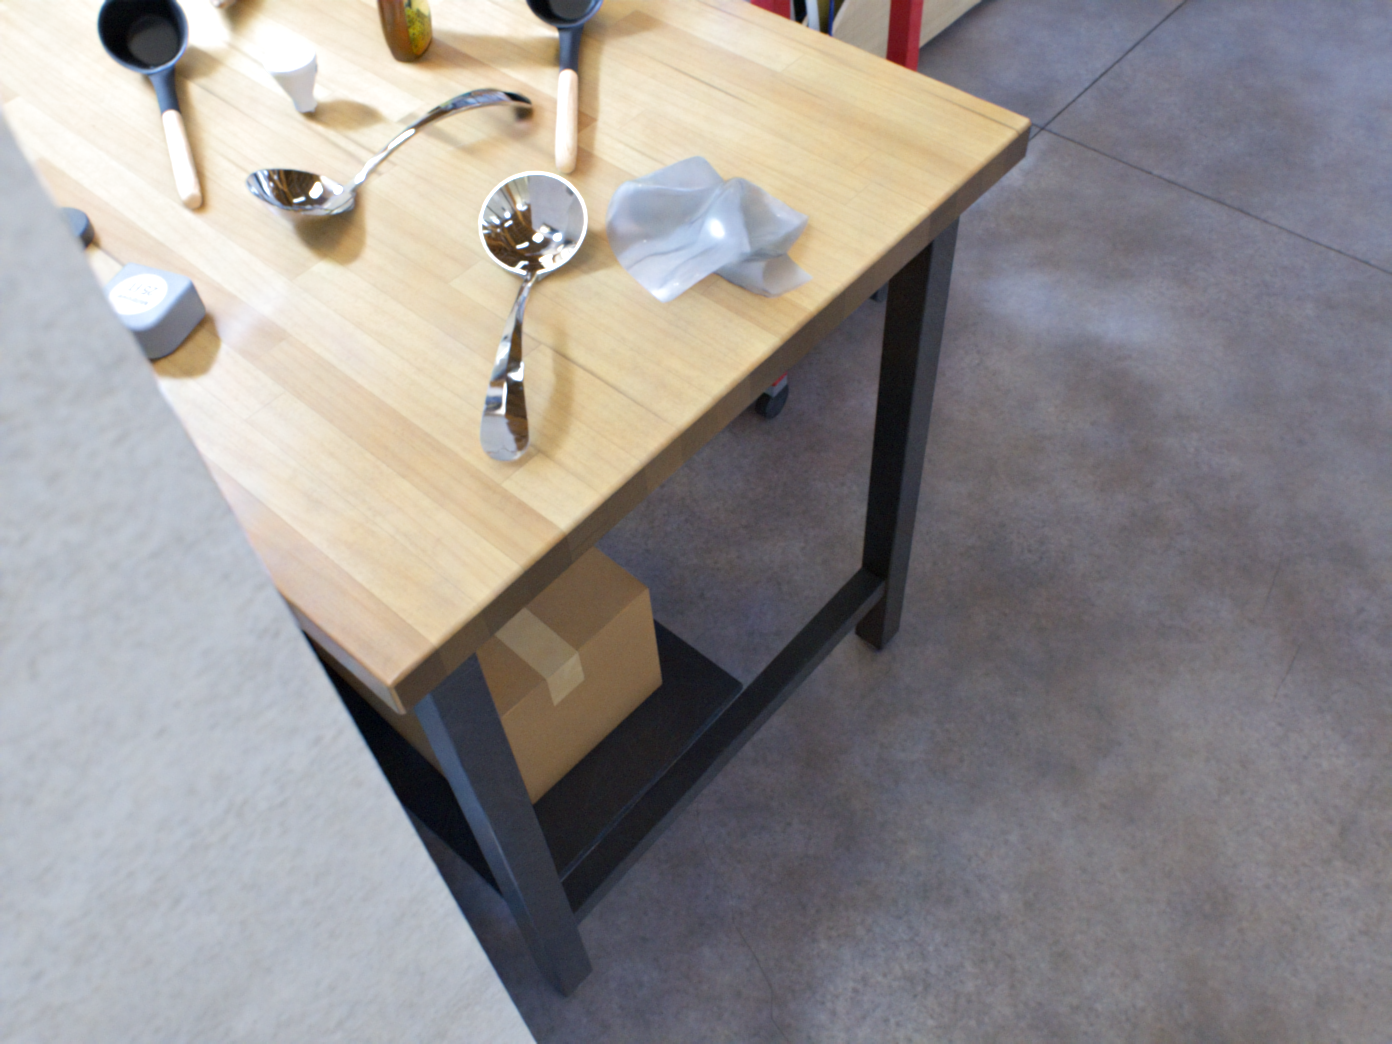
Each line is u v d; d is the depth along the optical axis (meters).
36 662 0.340
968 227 2.439
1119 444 2.081
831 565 1.962
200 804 0.427
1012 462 2.070
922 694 1.813
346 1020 0.598
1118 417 2.118
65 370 0.301
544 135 1.187
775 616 1.909
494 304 1.045
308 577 0.881
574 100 1.188
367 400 0.984
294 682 0.432
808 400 2.181
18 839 0.370
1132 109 2.643
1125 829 1.671
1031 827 1.680
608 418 0.958
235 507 0.924
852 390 2.190
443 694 0.957
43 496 0.315
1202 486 2.018
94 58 1.314
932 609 1.902
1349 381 2.139
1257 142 2.552
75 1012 0.433
